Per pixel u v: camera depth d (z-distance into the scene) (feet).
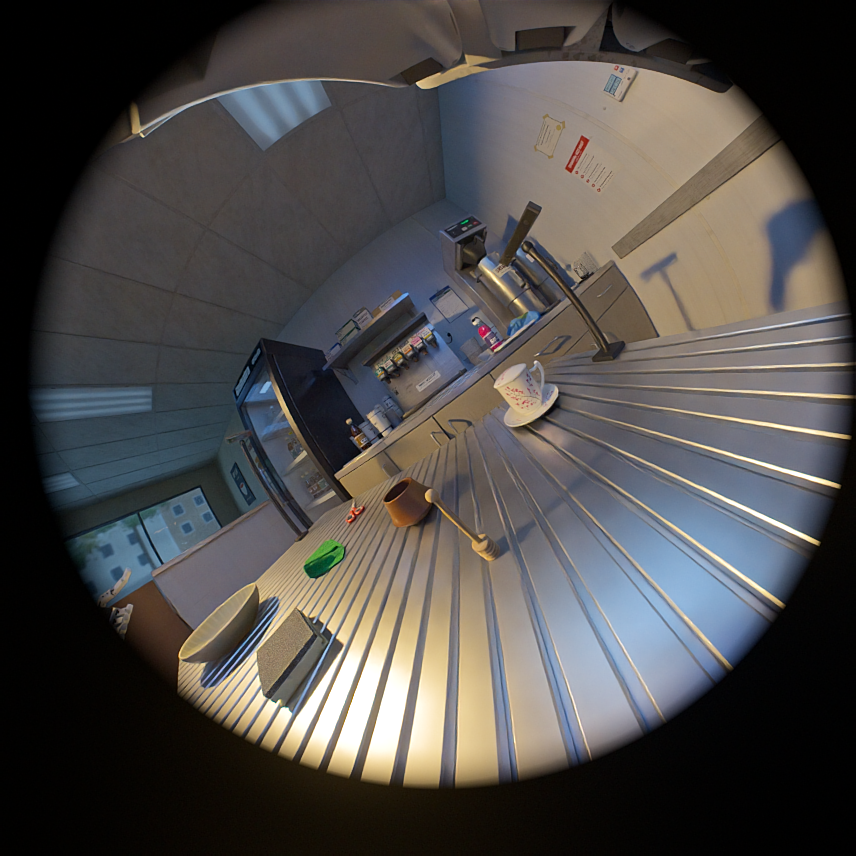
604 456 0.408
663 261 1.206
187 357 2.180
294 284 4.122
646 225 1.092
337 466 2.701
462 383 2.266
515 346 2.215
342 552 0.737
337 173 2.175
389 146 2.136
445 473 1.235
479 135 1.820
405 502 0.765
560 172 1.579
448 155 2.841
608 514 0.249
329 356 4.149
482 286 3.887
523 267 3.511
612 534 0.200
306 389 3.229
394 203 3.948
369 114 1.195
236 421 5.450
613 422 0.491
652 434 0.306
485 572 0.335
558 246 3.047
